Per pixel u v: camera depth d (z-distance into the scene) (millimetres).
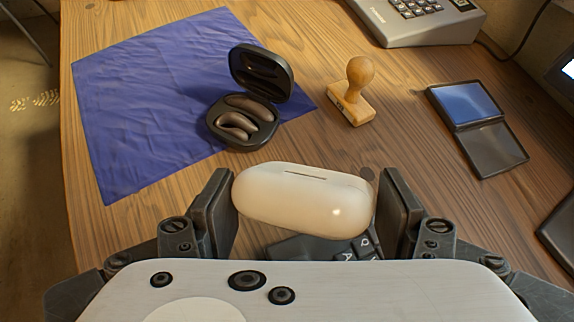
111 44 416
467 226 315
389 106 391
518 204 335
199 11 466
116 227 282
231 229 136
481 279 62
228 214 131
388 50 452
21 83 1320
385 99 397
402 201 110
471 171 353
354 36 461
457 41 476
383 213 130
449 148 367
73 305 73
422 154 358
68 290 79
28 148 1135
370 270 69
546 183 357
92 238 273
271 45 431
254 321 53
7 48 1444
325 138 356
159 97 366
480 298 56
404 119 382
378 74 420
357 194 119
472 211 325
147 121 347
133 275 67
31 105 1253
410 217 103
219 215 117
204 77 388
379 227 137
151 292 61
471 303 55
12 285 863
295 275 67
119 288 62
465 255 89
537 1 427
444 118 382
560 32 415
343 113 370
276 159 336
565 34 410
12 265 894
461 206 327
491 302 55
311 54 428
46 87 1317
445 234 92
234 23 451
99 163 314
